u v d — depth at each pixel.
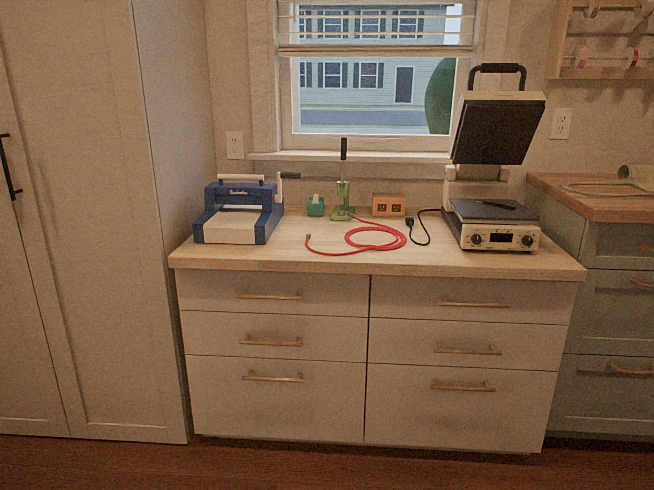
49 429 1.616
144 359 1.490
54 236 1.354
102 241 1.349
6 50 1.176
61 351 1.492
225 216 1.473
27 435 1.647
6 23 1.152
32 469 1.504
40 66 1.184
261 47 1.649
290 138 1.857
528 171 1.754
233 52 1.676
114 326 1.452
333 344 1.401
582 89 1.639
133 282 1.391
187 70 1.494
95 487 1.439
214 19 1.641
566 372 1.463
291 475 1.488
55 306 1.432
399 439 1.514
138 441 1.623
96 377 1.529
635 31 1.563
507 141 1.404
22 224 1.339
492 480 1.474
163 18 1.303
